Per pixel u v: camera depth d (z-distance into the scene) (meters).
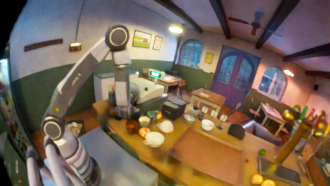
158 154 0.533
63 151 0.176
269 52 2.809
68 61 1.096
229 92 4.225
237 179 0.468
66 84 0.165
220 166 0.541
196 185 0.418
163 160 0.508
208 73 4.120
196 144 0.671
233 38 3.245
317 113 1.769
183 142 0.661
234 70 3.861
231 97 4.256
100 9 1.116
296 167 0.550
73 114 1.523
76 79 0.188
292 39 1.295
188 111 1.043
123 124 0.654
